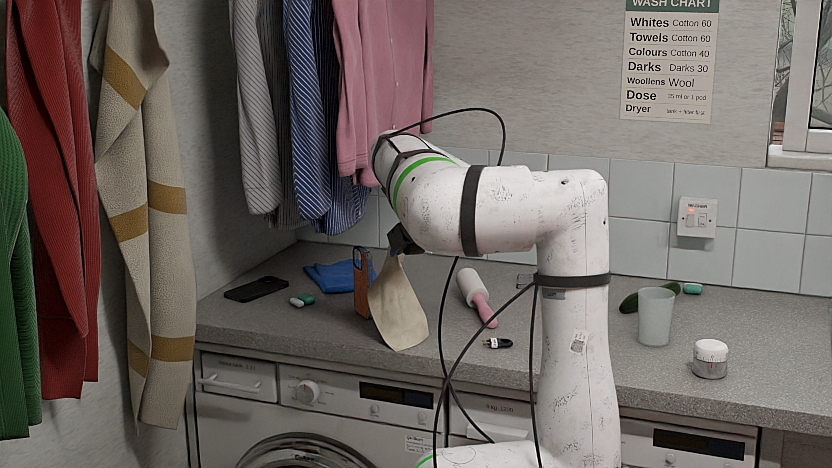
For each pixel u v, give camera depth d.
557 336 1.412
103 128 1.810
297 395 2.114
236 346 2.169
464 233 1.344
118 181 1.861
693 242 2.343
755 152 2.244
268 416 2.187
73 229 1.674
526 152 2.430
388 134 1.748
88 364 1.857
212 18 2.235
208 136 2.266
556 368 1.415
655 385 1.832
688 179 2.308
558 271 1.397
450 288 2.342
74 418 1.916
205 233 2.293
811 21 2.183
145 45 1.836
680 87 2.262
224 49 2.294
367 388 2.070
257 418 2.199
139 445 2.127
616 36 2.283
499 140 2.450
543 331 1.440
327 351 2.038
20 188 1.507
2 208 1.452
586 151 2.380
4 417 1.521
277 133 2.164
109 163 1.854
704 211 2.270
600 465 1.407
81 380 1.794
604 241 1.404
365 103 2.043
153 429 2.171
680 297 2.276
